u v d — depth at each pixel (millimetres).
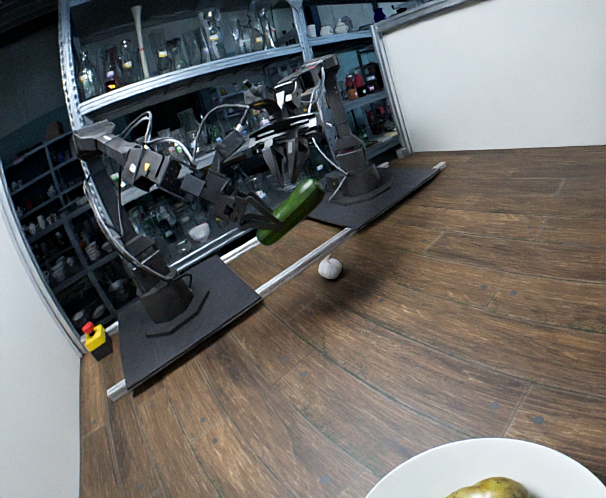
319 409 302
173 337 391
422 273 577
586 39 908
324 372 367
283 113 532
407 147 1395
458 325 432
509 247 600
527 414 270
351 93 1958
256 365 376
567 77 980
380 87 2482
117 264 2434
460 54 1149
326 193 1063
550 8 929
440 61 1203
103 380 227
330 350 411
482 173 1007
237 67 1568
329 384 345
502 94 1119
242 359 387
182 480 124
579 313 398
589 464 192
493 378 329
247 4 1756
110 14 876
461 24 1104
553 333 377
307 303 532
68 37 547
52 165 1839
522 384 312
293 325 473
